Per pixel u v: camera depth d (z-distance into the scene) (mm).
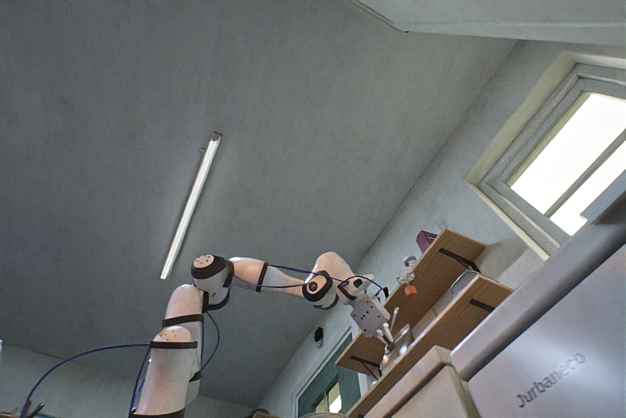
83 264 2494
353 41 1806
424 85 1923
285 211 2307
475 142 1804
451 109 1992
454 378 621
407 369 1347
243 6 1719
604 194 431
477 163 1741
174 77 1877
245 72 1871
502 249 1356
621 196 415
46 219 2303
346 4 1723
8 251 2425
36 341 2883
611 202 420
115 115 1972
